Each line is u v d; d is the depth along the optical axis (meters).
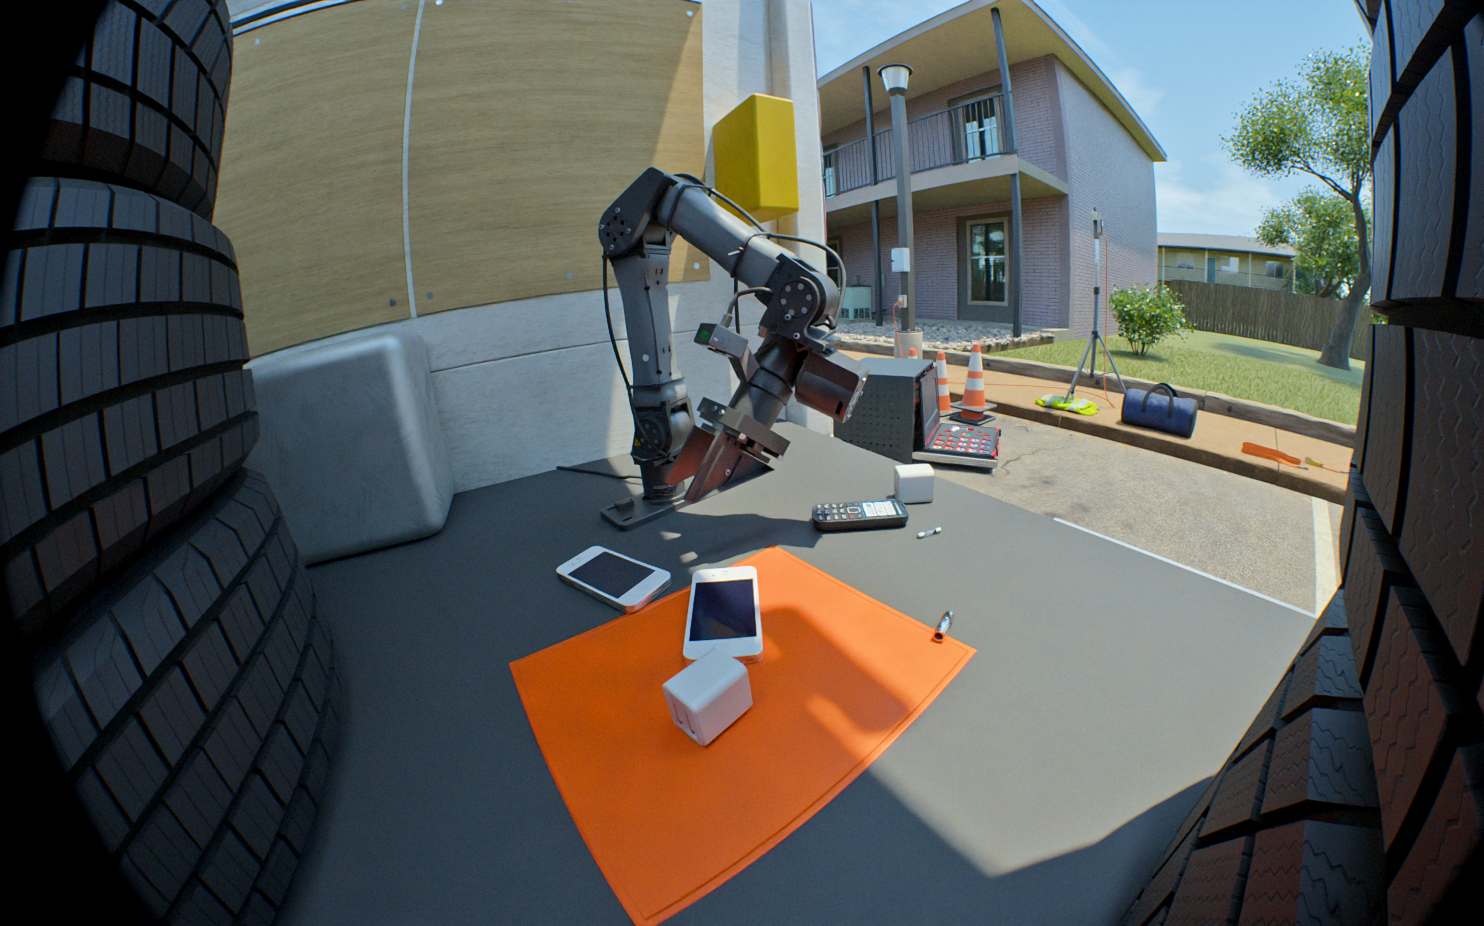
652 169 0.453
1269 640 0.237
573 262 0.718
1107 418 2.629
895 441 2.338
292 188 0.384
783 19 0.753
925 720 0.268
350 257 0.487
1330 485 1.298
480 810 0.182
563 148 0.649
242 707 0.098
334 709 0.193
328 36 0.318
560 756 0.236
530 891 0.140
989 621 0.358
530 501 0.647
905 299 4.029
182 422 0.101
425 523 0.502
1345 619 0.076
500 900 0.129
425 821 0.161
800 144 0.852
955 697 0.284
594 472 0.751
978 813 0.192
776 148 0.703
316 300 0.466
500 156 0.592
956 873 0.159
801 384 0.476
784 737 0.264
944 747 0.244
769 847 0.186
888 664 0.324
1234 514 1.440
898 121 3.554
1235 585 1.023
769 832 0.195
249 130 0.287
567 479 0.734
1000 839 0.173
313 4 0.264
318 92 0.353
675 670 0.326
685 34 0.693
